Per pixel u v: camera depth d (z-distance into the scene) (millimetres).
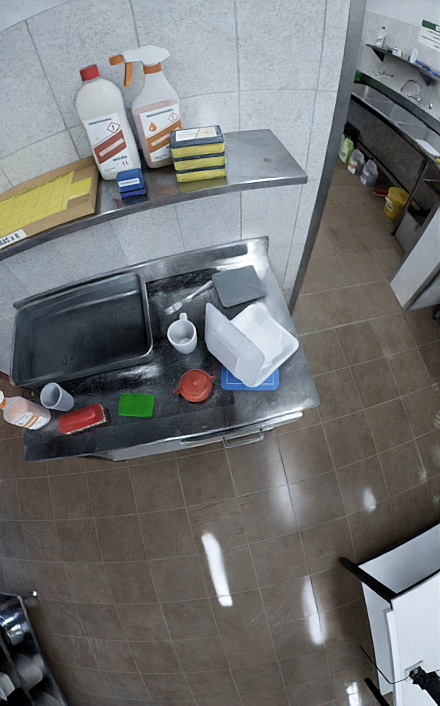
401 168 1764
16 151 488
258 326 965
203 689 1020
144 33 332
